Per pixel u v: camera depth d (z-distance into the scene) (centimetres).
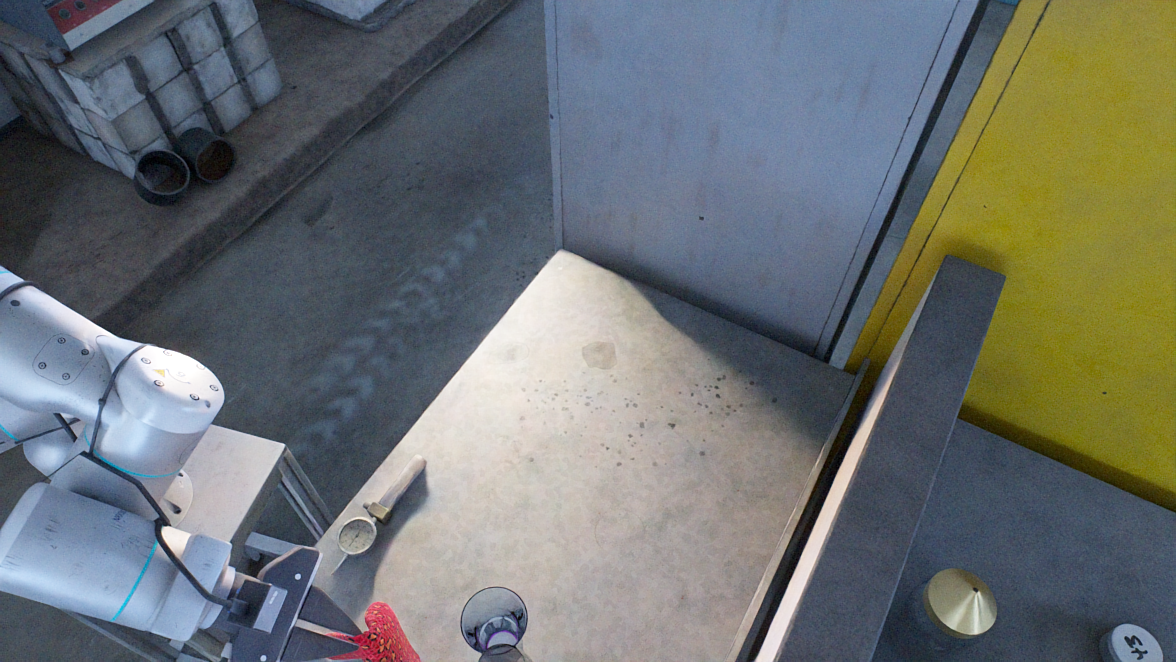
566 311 149.0
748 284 144.9
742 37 109.1
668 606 115.8
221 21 274.7
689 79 118.9
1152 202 96.2
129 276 254.8
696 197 135.9
